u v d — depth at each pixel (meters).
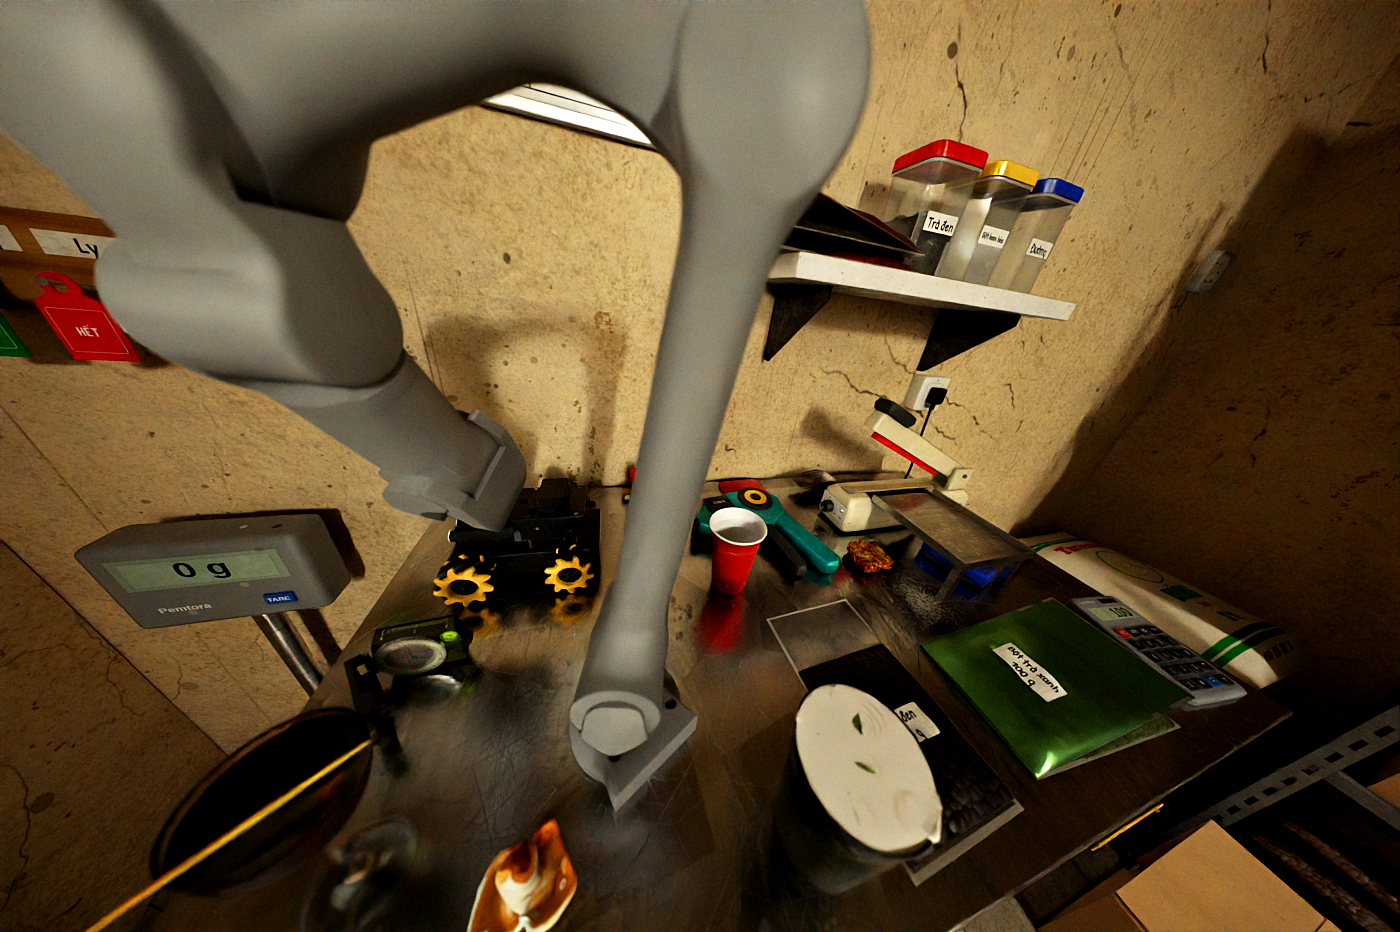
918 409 0.824
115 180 0.112
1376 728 0.624
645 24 0.123
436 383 0.539
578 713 0.234
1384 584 0.821
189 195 0.116
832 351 0.721
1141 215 0.794
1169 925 0.607
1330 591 0.883
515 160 0.449
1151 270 0.886
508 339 0.540
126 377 0.437
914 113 0.559
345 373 0.162
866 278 0.457
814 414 0.784
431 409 0.225
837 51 0.102
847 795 0.194
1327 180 0.873
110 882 0.567
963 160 0.472
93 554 0.425
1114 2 0.570
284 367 0.148
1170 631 0.888
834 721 0.228
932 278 0.486
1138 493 1.195
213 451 0.497
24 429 0.432
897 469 0.958
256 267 0.131
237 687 0.680
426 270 0.473
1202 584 1.072
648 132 0.143
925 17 0.505
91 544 0.431
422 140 0.417
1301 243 0.908
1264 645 0.818
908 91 0.542
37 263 0.367
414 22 0.110
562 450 0.650
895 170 0.528
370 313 0.170
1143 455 1.182
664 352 0.164
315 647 0.689
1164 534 1.142
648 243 0.535
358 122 0.128
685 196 0.127
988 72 0.563
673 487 0.188
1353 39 0.740
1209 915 0.624
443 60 0.117
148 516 0.510
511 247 0.489
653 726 0.245
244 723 0.723
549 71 0.127
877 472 0.939
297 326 0.141
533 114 0.425
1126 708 0.356
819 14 0.098
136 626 0.575
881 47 0.506
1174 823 0.966
